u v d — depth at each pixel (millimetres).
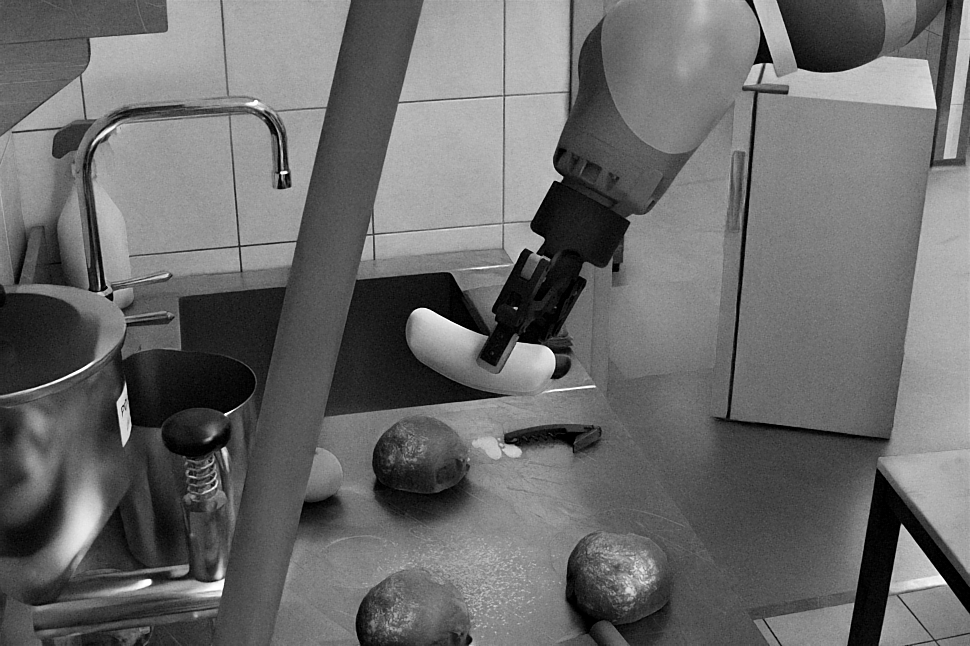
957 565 1426
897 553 2771
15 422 801
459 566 1273
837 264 3039
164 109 1540
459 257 1992
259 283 1904
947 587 2657
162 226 1904
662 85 1046
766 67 3143
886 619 2566
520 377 1100
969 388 3457
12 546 836
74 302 898
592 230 1083
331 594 1232
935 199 4829
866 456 3141
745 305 3145
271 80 1852
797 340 3146
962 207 4753
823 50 1111
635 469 1435
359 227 471
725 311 3166
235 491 1180
